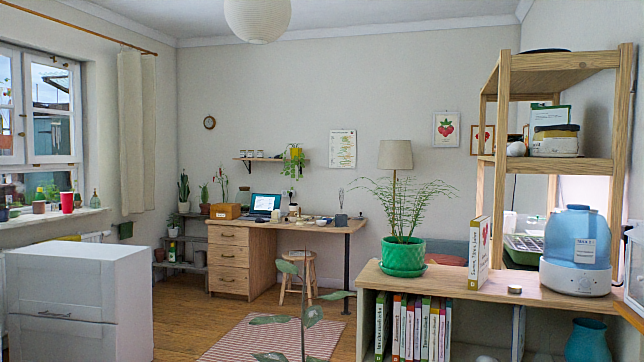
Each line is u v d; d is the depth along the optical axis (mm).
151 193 3988
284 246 4383
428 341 1311
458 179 3839
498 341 1485
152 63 3889
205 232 4647
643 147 1301
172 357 2790
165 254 4384
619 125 1375
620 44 1366
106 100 3684
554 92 2206
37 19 3044
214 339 3064
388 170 4018
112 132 3762
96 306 2415
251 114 4393
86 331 2434
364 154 4075
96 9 3499
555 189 2236
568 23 2170
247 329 3231
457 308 1518
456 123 3798
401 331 1328
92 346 2440
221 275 3856
